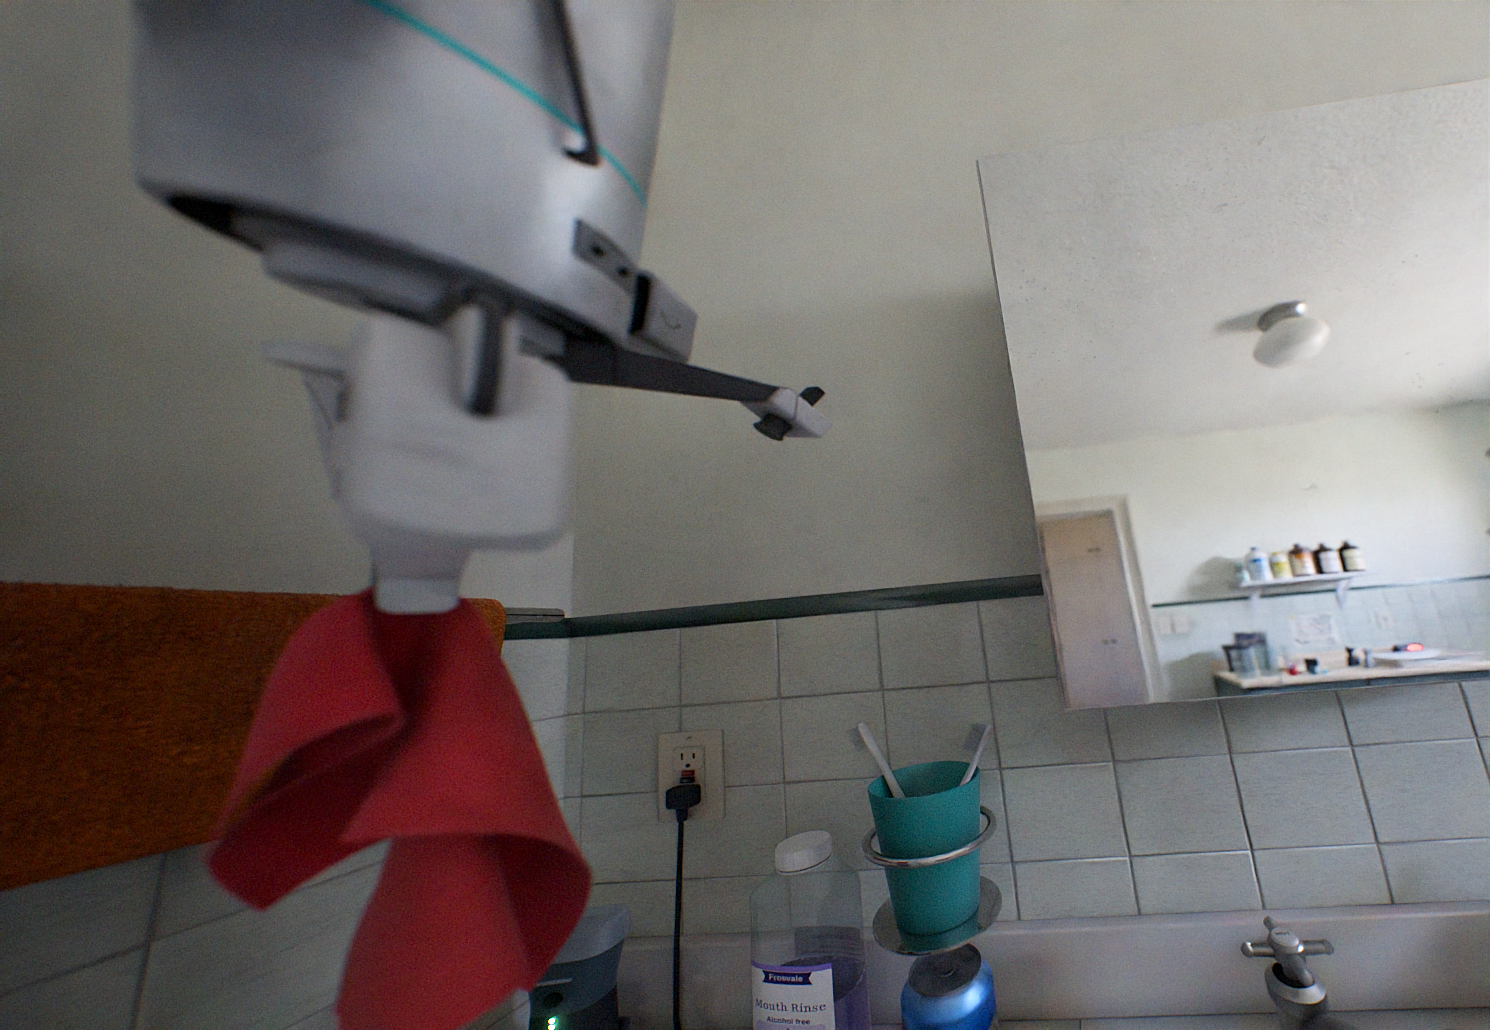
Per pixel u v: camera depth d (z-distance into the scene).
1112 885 0.416
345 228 0.121
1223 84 0.567
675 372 0.210
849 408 0.530
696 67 0.645
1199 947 0.385
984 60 0.604
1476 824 0.401
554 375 0.129
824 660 0.474
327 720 0.133
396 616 0.172
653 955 0.419
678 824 0.442
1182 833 0.418
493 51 0.128
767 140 0.611
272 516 0.327
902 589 0.482
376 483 0.105
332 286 0.140
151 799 0.225
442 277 0.142
